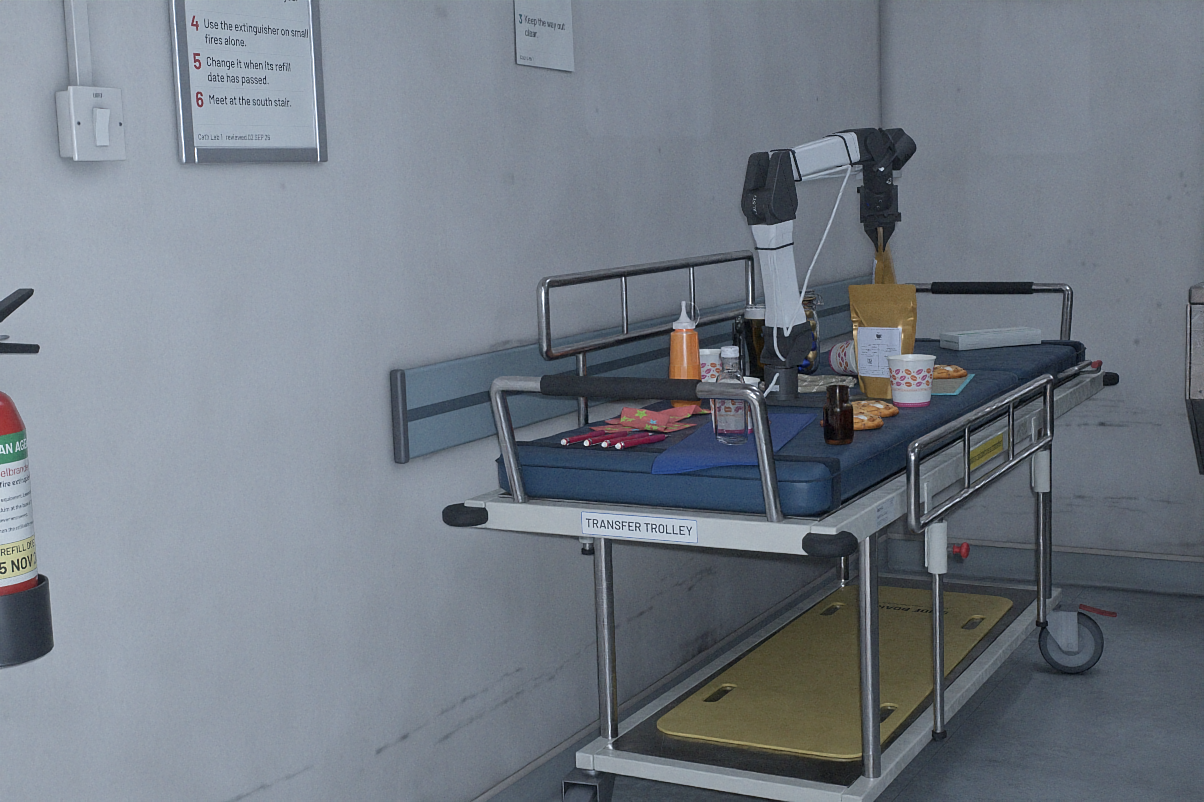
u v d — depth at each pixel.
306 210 2.437
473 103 2.832
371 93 2.571
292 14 2.385
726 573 3.864
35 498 1.993
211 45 2.235
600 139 3.244
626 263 3.360
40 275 1.990
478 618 2.898
